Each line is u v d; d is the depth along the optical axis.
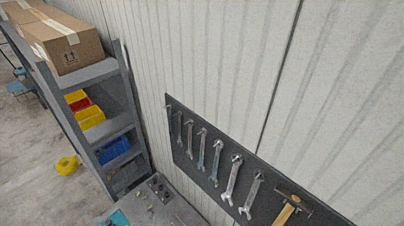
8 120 3.260
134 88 1.242
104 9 1.038
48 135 3.045
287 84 0.502
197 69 0.725
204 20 0.597
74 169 2.594
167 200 1.466
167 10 0.693
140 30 0.880
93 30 1.027
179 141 1.038
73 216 2.196
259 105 0.598
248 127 0.675
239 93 0.633
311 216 0.636
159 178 1.595
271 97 0.554
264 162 0.686
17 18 1.157
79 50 1.017
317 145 0.520
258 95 0.583
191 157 1.015
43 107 3.368
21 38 1.337
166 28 0.743
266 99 0.569
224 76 0.645
